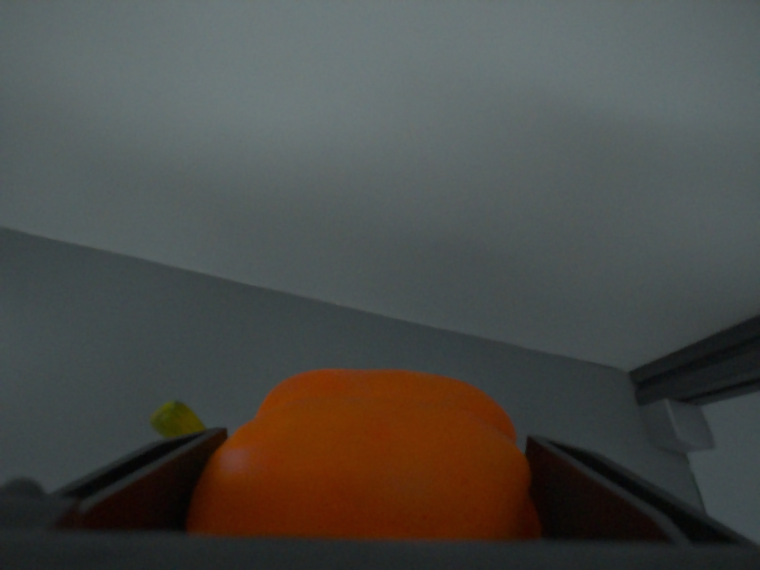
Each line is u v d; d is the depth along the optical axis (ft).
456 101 0.558
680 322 0.918
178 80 0.632
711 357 0.943
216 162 0.784
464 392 0.286
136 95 0.678
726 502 0.911
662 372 1.070
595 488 0.187
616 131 0.545
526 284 0.921
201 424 0.320
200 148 0.759
